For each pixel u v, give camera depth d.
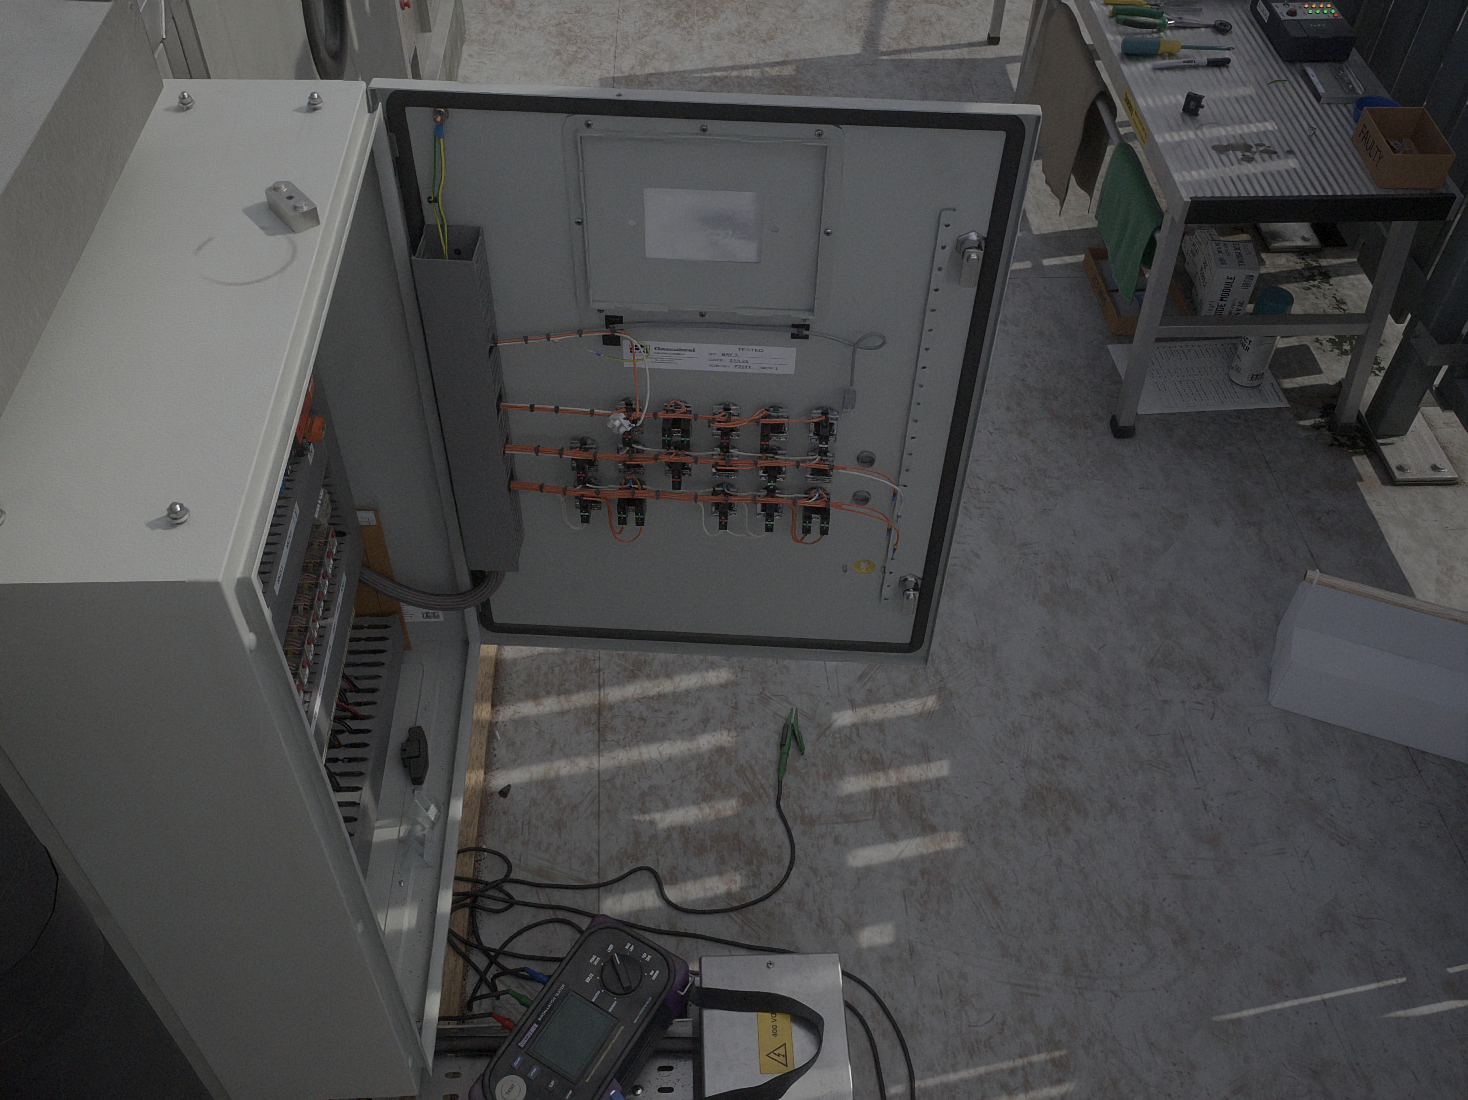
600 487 1.540
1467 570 2.294
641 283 1.369
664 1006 1.560
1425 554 2.318
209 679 0.872
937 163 1.252
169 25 1.250
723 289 1.369
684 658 2.138
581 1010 1.521
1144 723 2.066
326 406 1.456
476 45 3.511
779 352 1.423
